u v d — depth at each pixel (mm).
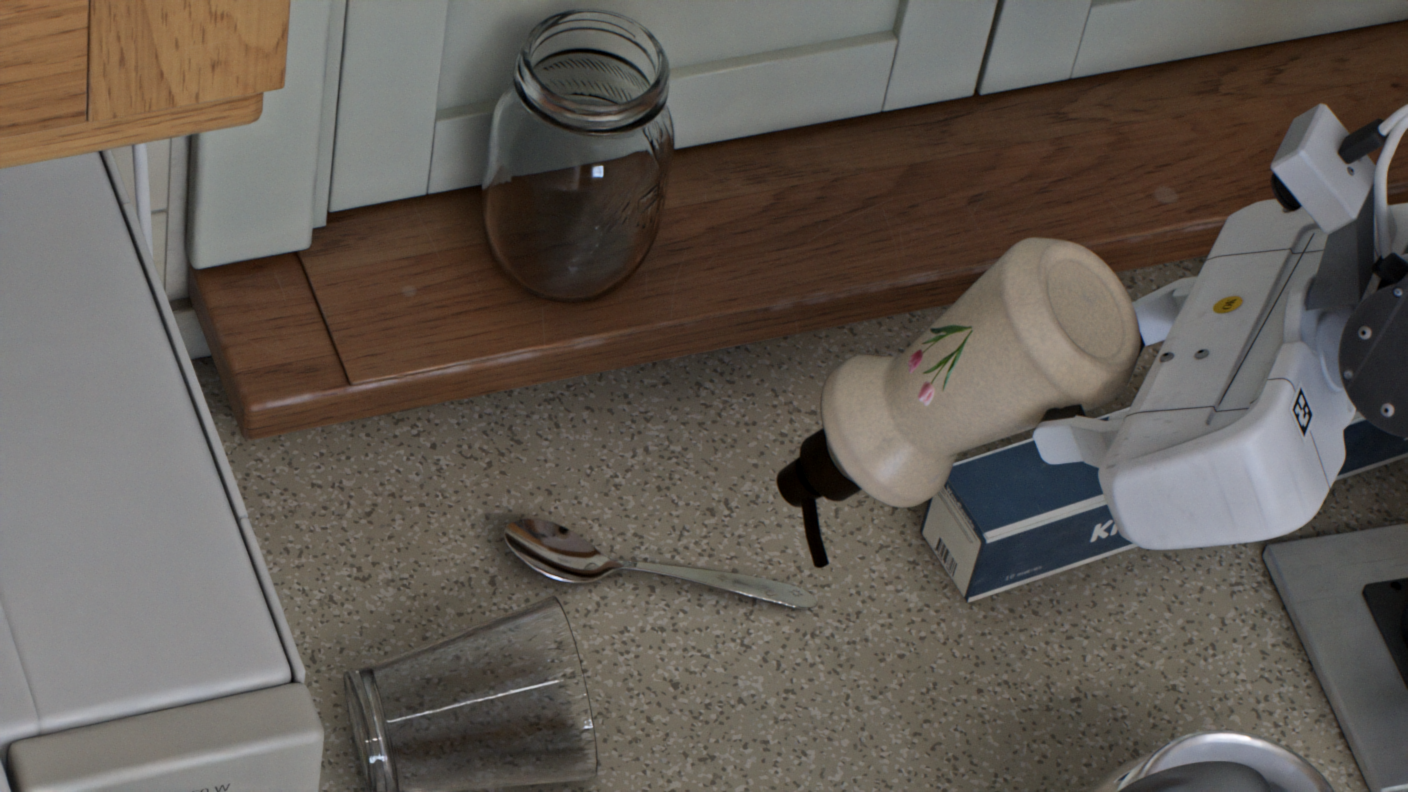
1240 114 2003
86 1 1313
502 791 1834
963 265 1935
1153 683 1886
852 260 1933
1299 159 1494
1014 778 1850
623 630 1891
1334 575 1915
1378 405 1472
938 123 1989
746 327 1925
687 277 1922
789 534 1929
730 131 1967
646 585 1907
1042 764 1856
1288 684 1889
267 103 1830
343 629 1884
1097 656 1893
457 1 1850
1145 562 1928
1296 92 2014
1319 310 1556
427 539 1918
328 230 1930
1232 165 1982
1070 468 1897
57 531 1547
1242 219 1642
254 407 1870
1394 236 1604
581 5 1876
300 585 1899
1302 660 1897
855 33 1946
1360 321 1469
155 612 1526
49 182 1653
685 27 1908
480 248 1927
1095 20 1976
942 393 1628
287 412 1879
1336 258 1520
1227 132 1995
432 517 1926
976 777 1850
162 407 1585
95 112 1356
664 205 1949
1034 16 1960
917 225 1948
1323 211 1503
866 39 1946
